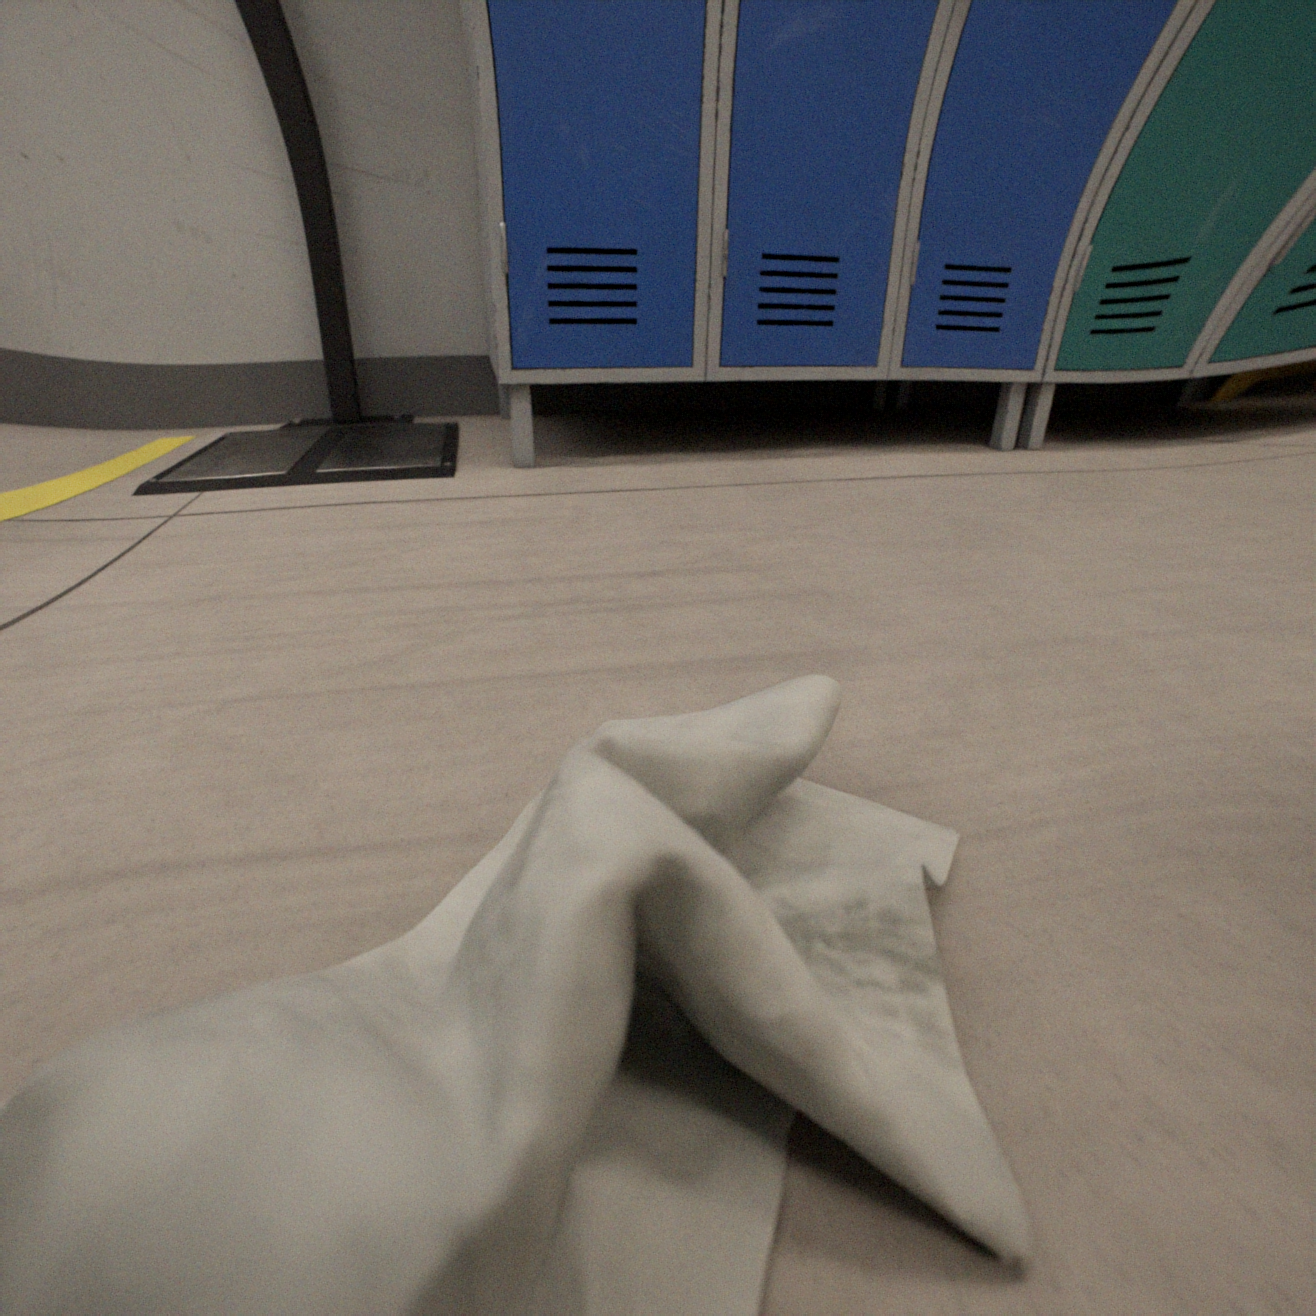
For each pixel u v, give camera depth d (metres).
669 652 0.503
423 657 0.492
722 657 0.497
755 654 0.502
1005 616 0.567
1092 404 1.757
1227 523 0.816
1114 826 0.339
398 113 1.179
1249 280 1.139
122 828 0.331
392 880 0.306
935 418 1.486
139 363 1.251
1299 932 0.295
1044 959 0.270
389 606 0.570
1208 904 0.300
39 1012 0.256
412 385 1.377
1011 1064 0.233
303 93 1.088
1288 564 0.685
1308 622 0.563
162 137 1.144
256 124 1.152
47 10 1.102
